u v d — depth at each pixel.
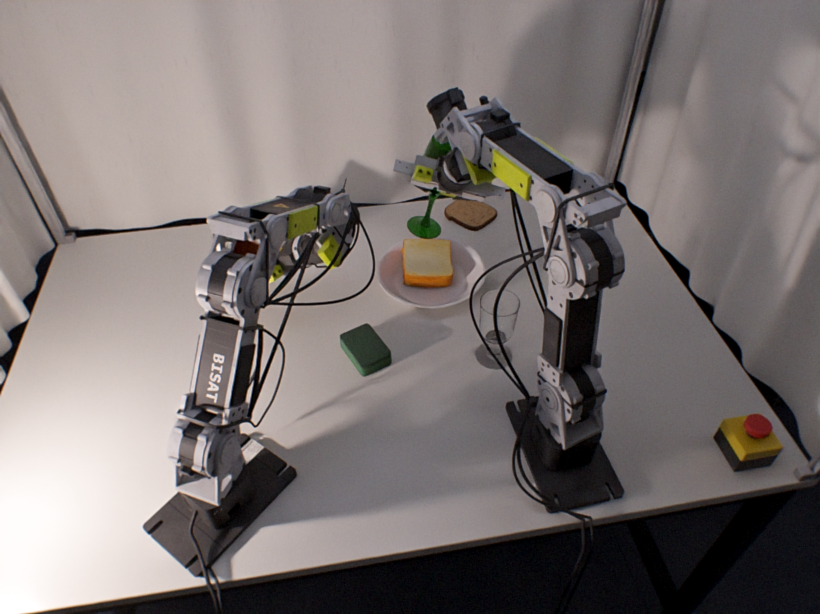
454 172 0.985
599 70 1.401
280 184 1.465
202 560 0.876
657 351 1.176
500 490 0.972
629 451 1.020
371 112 1.365
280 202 0.948
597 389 0.892
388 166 1.459
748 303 1.138
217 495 0.863
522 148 0.837
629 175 1.542
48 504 0.960
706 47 1.147
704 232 1.267
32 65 1.193
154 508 0.955
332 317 1.250
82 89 1.231
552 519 0.936
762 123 1.032
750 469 0.993
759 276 1.098
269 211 0.883
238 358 0.842
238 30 1.214
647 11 1.278
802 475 0.964
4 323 1.216
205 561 0.884
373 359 1.127
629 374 1.136
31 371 1.155
